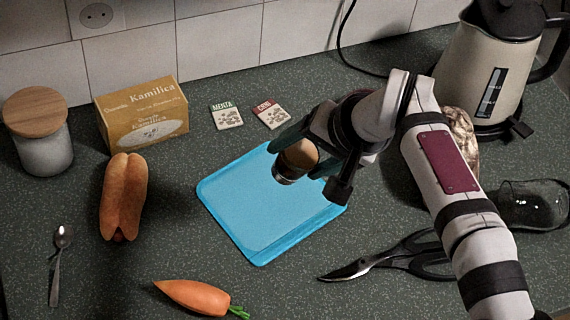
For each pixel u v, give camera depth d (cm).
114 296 113.4
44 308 111.5
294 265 118.6
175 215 122.3
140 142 128.0
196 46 132.3
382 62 145.0
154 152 129.1
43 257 116.3
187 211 122.8
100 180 125.1
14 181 123.8
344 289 116.8
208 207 123.1
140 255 117.7
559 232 125.7
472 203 67.0
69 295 113.0
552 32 160.6
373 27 144.9
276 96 138.2
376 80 142.3
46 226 119.4
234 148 130.8
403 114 76.8
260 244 119.7
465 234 65.0
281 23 135.3
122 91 126.1
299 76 141.5
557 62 133.5
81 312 111.6
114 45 125.5
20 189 123.0
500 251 63.4
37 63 122.7
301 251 120.1
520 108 137.9
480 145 135.1
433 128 73.9
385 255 119.4
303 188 126.3
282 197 125.0
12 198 121.9
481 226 64.9
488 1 123.3
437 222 67.8
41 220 120.0
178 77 136.7
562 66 155.0
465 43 124.6
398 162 131.6
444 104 133.7
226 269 117.3
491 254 63.2
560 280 120.4
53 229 119.2
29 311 111.1
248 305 114.1
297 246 120.6
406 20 146.7
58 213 120.9
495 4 122.8
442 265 120.5
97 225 120.2
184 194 124.7
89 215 121.1
